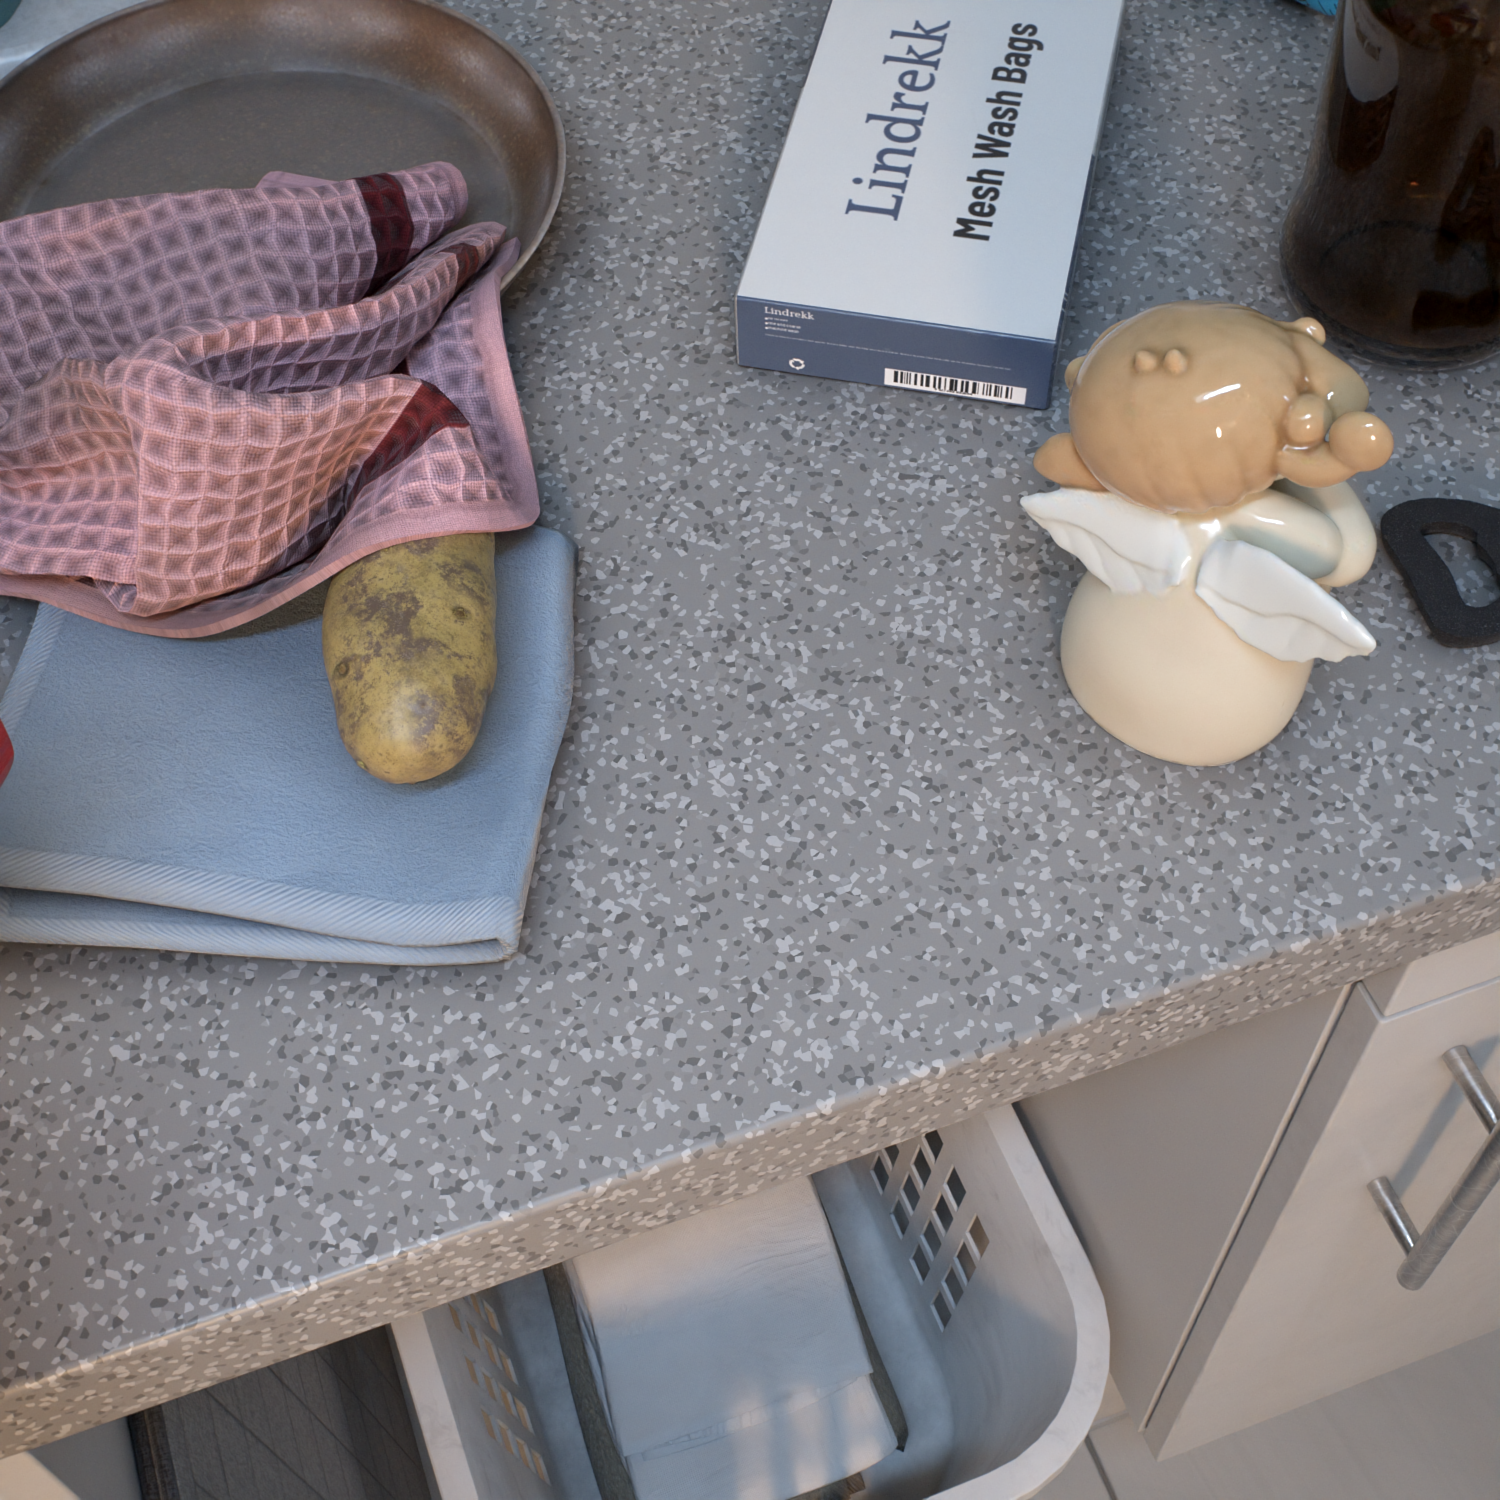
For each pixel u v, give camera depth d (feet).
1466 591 1.974
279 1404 3.195
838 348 2.105
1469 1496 4.375
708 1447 4.247
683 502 2.057
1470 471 2.059
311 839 1.795
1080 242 2.202
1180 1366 3.588
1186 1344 3.516
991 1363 4.214
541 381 2.155
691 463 2.086
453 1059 1.717
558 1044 1.723
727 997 1.745
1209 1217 3.182
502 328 2.030
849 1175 4.794
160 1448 2.475
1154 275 2.226
